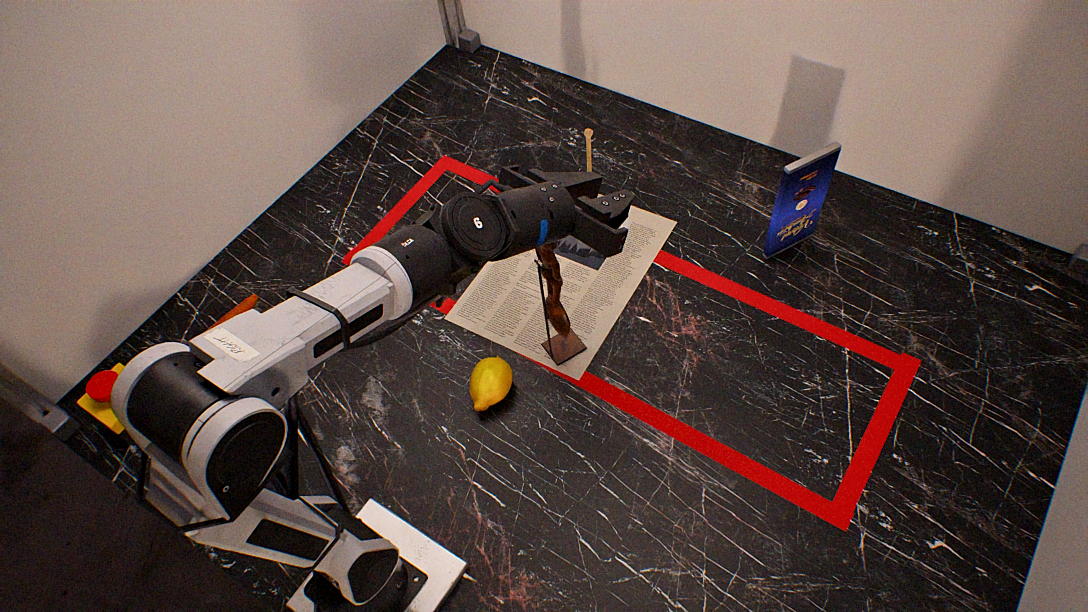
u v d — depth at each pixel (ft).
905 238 3.398
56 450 6.163
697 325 3.225
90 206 3.012
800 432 2.911
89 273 3.134
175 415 1.461
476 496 2.871
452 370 3.197
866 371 3.037
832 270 3.331
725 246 3.455
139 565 5.556
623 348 3.190
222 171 3.490
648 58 3.811
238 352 1.540
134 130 3.033
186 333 3.422
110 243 3.158
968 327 3.113
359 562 2.143
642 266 3.426
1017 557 2.587
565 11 3.892
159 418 1.473
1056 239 3.266
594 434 2.977
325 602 2.370
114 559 5.597
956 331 3.107
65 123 2.789
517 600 2.642
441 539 2.787
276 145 3.700
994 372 2.988
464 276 2.056
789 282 3.313
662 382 3.083
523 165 3.856
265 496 1.848
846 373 3.039
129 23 2.832
